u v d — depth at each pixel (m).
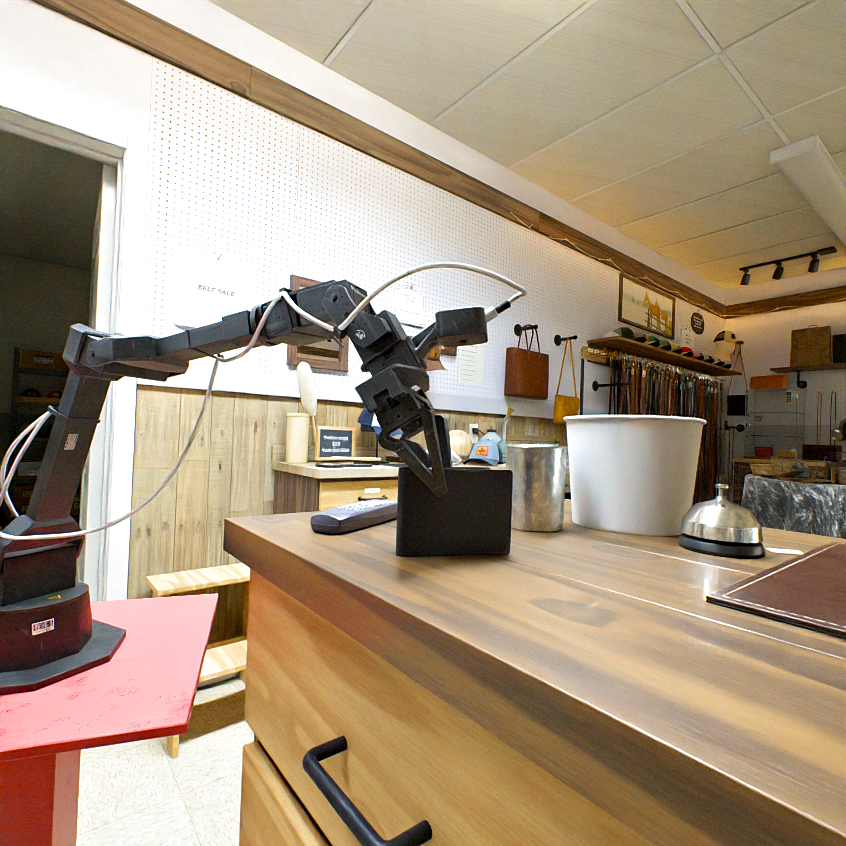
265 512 2.099
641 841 0.207
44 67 1.613
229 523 0.591
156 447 1.832
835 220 3.438
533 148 2.830
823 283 4.589
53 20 1.627
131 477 1.769
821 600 0.343
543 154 2.885
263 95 2.052
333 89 2.281
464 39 2.074
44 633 0.598
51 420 5.136
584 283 3.585
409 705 0.335
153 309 1.821
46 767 0.603
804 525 2.513
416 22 1.997
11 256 4.921
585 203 3.459
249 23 2.031
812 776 0.165
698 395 4.434
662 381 4.009
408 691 0.337
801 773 0.166
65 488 0.631
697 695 0.216
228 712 1.764
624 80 2.276
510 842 0.262
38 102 1.593
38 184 3.466
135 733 0.491
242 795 0.580
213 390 1.960
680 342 4.565
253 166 2.050
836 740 0.186
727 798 0.164
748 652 0.263
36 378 5.055
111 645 0.659
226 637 2.001
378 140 2.416
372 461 2.097
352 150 2.348
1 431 4.886
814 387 4.612
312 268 2.223
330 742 0.393
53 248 4.722
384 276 2.472
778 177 3.042
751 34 2.012
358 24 2.014
